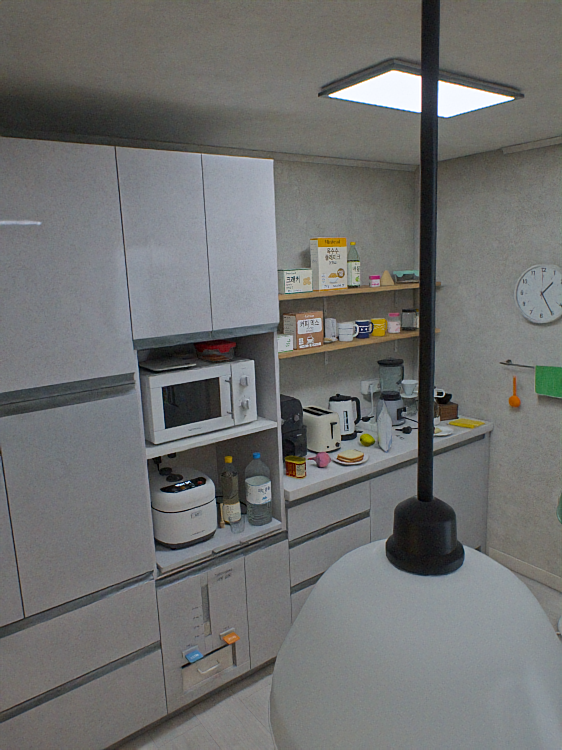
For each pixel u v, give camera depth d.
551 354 2.915
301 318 2.811
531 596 0.376
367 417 3.232
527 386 3.050
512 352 3.091
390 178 3.325
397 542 0.373
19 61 1.450
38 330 1.732
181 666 2.217
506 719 0.311
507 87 1.857
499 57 1.570
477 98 1.890
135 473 1.988
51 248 1.722
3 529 1.751
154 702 2.166
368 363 3.428
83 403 1.845
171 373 2.099
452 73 1.693
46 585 1.855
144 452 2.019
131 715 2.114
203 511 2.246
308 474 2.581
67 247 1.749
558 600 2.990
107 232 1.815
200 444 2.155
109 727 2.066
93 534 1.927
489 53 1.535
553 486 3.016
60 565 1.874
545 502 3.067
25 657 1.847
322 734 0.336
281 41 1.390
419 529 0.359
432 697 0.313
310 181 2.983
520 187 2.915
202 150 2.585
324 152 2.868
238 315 2.151
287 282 2.740
